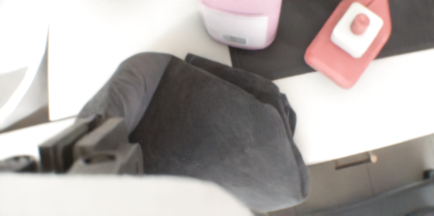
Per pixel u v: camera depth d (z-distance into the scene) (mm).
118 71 201
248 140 255
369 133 277
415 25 296
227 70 293
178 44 316
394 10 302
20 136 310
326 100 288
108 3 337
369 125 278
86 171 74
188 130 266
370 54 266
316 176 1131
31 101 343
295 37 305
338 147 277
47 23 340
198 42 314
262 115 247
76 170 74
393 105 280
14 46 572
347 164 700
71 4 342
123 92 164
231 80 291
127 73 193
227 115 259
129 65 205
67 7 342
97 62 320
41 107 367
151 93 231
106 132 101
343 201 1099
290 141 263
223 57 308
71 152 98
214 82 265
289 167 250
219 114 261
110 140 105
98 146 93
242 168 263
